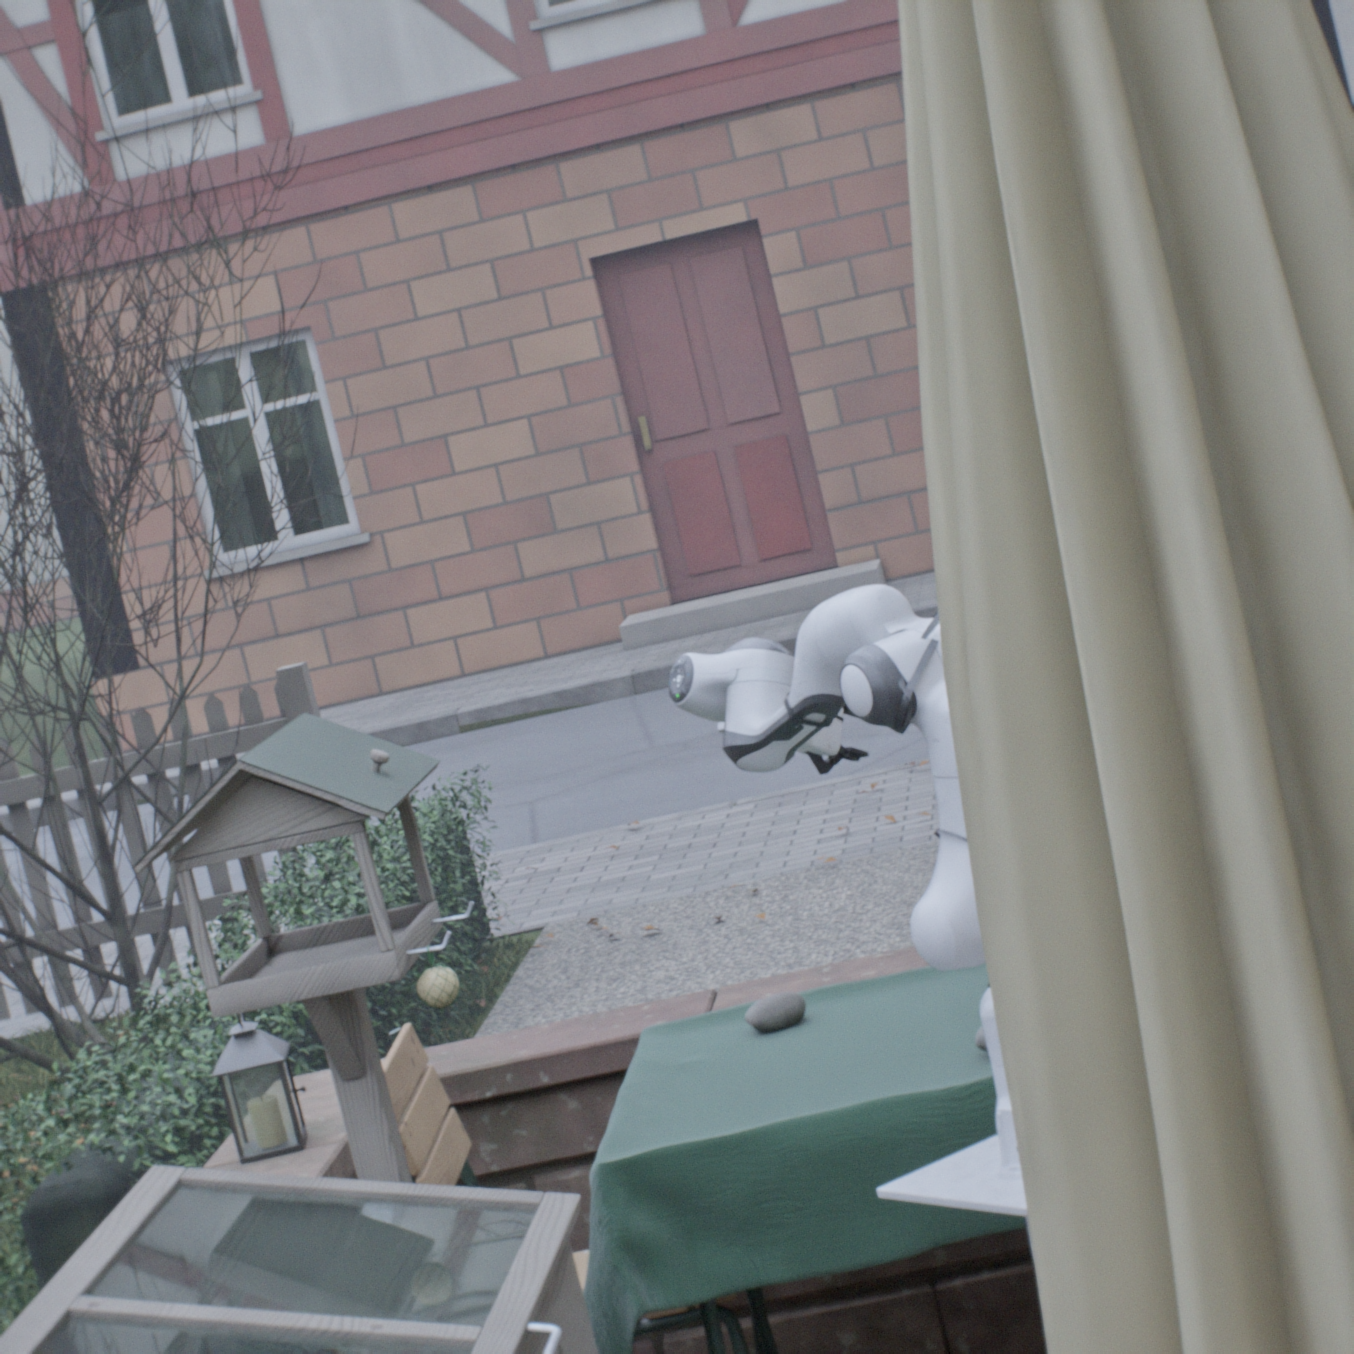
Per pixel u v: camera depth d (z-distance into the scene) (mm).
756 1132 4646
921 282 2104
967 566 2042
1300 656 1983
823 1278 5641
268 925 4686
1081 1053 2065
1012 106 1966
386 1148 4517
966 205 2031
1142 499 2007
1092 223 1991
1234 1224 2007
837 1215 4644
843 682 4265
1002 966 2057
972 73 2030
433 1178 4978
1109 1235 2075
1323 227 1976
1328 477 1942
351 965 4344
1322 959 2022
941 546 2126
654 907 10938
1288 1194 1988
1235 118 1940
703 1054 5220
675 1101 4955
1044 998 2056
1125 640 1989
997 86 1963
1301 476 1953
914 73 2084
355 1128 4517
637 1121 4865
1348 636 1950
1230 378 1981
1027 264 1964
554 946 10664
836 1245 4651
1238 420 1983
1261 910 1940
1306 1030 1934
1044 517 2049
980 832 2146
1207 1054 2005
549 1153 5655
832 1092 4785
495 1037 5830
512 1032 5839
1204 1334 1977
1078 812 2059
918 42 2081
